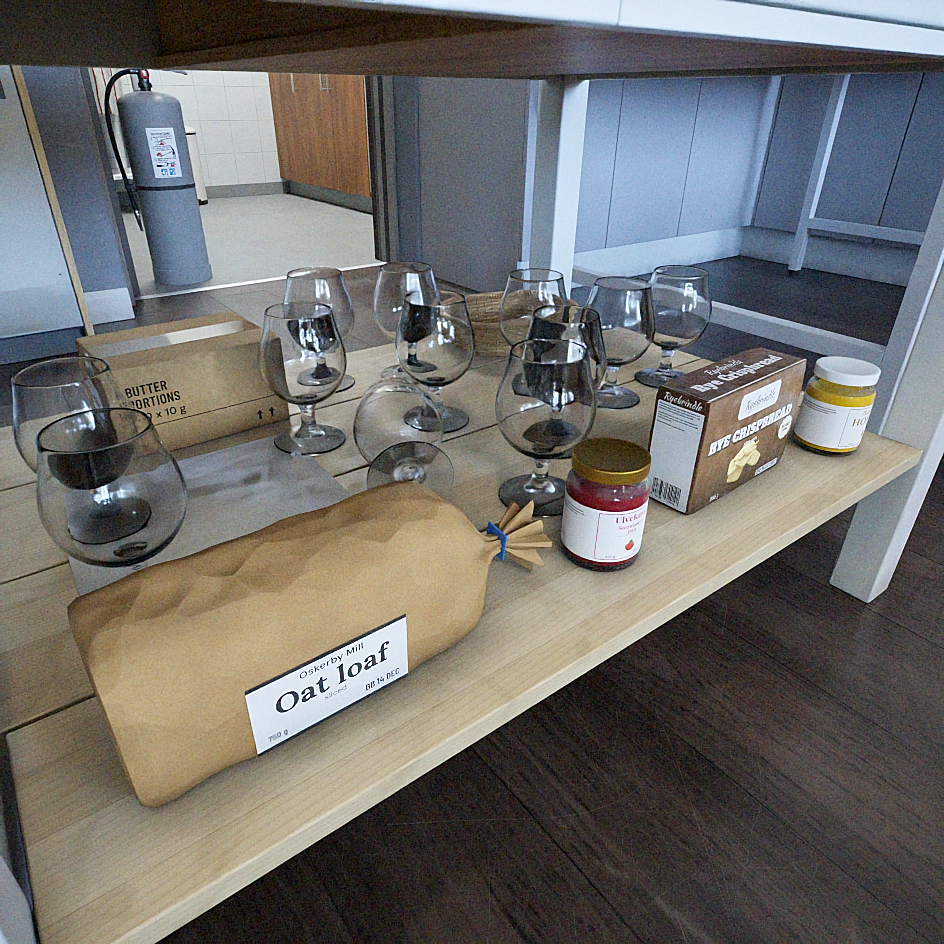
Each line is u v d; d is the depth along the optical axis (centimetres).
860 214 248.8
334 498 69.1
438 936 54.9
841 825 63.5
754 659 82.3
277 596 38.9
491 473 74.1
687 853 61.0
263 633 37.7
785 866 60.0
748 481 72.8
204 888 35.0
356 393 94.0
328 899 57.3
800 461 76.9
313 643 39.6
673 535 63.7
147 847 36.9
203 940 54.5
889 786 67.1
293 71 80.7
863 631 86.8
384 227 273.6
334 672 41.6
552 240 119.3
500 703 45.8
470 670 48.5
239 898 57.4
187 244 241.2
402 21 38.3
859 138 241.8
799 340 129.9
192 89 424.7
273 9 52.1
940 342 75.3
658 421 65.5
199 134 437.2
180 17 68.2
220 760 39.0
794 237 276.3
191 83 423.0
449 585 45.3
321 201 448.3
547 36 34.6
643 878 59.0
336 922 55.7
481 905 57.0
